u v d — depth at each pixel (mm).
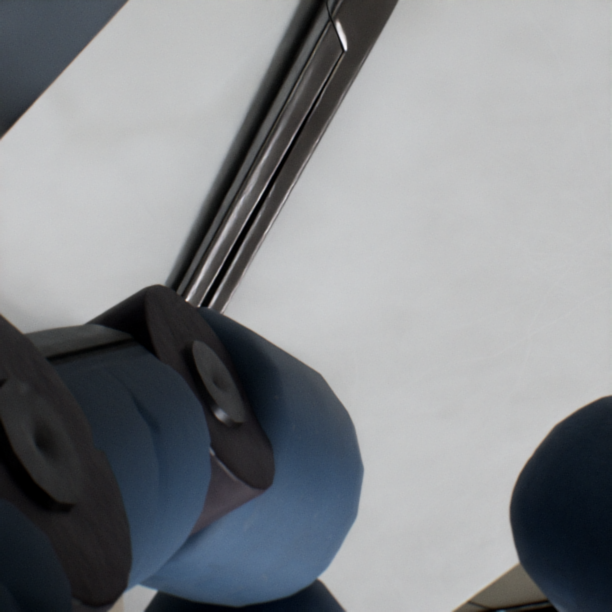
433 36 228
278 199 238
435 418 288
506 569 327
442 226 255
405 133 240
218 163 237
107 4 121
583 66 237
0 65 123
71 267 247
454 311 270
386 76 232
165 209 242
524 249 262
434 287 265
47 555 82
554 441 149
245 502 120
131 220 242
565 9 229
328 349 270
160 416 107
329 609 146
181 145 234
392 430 289
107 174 235
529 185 252
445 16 226
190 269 248
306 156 233
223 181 240
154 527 106
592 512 143
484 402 288
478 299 269
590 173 253
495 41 231
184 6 217
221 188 241
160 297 122
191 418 112
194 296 250
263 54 225
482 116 240
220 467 116
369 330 269
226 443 118
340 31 218
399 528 310
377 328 269
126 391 105
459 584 327
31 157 230
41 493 86
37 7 120
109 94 225
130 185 237
